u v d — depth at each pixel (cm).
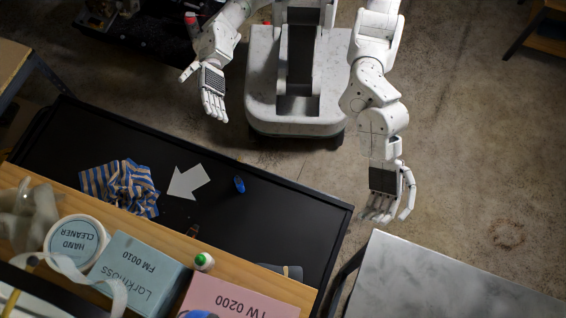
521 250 217.4
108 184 134.2
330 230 134.1
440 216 223.4
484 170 232.1
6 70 149.6
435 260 131.2
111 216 97.7
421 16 267.0
